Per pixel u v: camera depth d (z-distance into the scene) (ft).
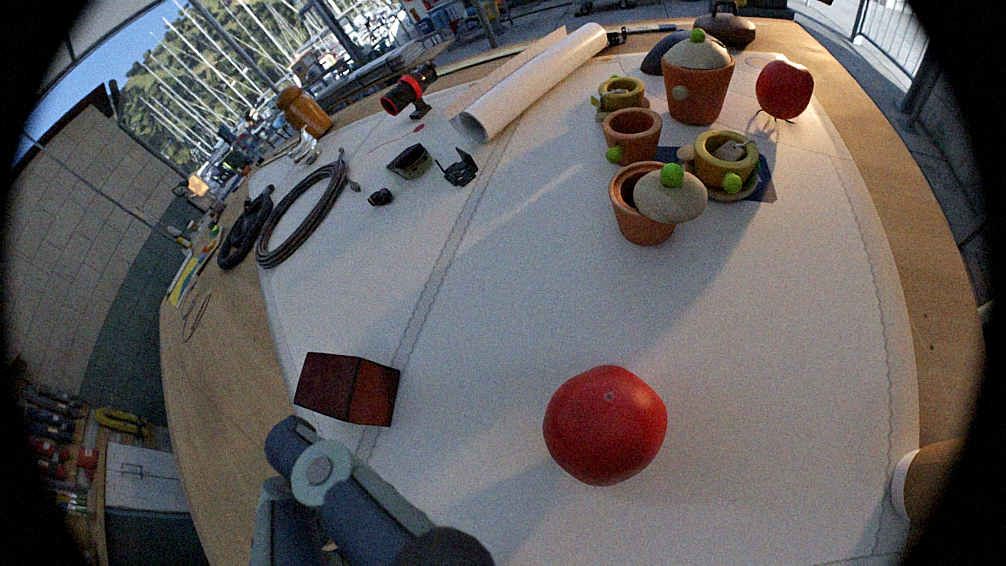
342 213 1.411
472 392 0.665
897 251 0.356
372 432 0.710
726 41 0.921
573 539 0.428
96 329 4.344
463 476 0.570
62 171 2.908
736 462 0.383
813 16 4.325
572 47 1.116
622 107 0.866
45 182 2.493
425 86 1.556
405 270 0.970
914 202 0.353
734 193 0.547
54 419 2.256
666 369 0.523
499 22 10.371
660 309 0.586
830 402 0.341
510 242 0.847
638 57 1.138
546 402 0.589
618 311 0.624
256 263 1.700
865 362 0.329
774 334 0.453
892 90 2.397
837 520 0.235
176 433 1.235
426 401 0.698
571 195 0.846
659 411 0.351
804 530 0.260
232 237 2.148
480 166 1.105
